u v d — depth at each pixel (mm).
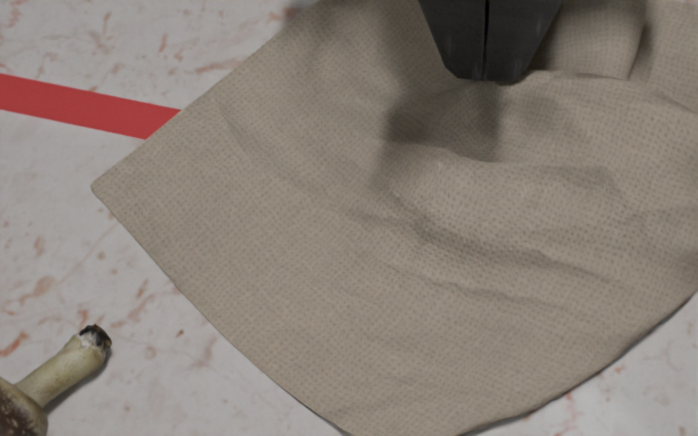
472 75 655
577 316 625
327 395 631
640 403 624
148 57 712
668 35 695
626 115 626
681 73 686
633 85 632
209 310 653
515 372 623
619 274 624
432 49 675
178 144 689
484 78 658
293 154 683
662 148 621
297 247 663
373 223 658
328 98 693
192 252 666
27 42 720
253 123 691
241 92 699
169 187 680
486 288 634
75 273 666
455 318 637
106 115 700
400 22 686
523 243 628
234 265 662
